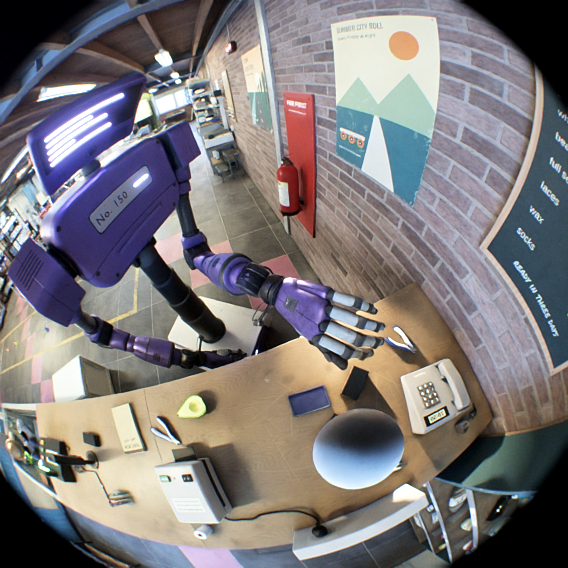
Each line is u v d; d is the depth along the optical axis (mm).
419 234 628
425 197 532
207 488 322
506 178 228
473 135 257
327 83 632
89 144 305
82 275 419
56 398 913
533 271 214
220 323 1406
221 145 3076
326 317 458
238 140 2929
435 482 369
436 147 393
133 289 2086
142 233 604
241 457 447
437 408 402
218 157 3444
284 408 531
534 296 217
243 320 1446
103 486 290
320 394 535
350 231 1099
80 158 312
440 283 597
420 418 399
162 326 1781
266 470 419
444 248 532
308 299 490
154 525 231
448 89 229
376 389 527
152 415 523
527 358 240
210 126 3151
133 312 1903
